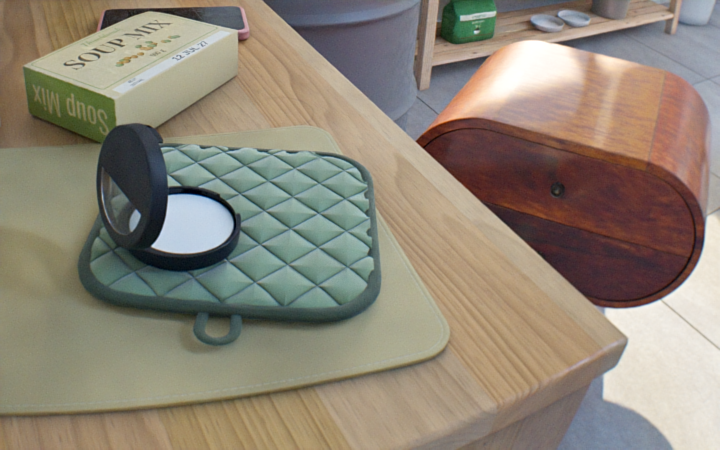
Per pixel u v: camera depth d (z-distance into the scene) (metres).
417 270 0.393
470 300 0.366
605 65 1.270
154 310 0.347
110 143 0.381
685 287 1.373
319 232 0.405
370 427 0.284
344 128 0.552
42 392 0.290
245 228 0.408
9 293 0.354
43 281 0.367
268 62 0.664
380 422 0.286
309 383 0.308
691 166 0.970
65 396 0.290
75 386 0.297
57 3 0.796
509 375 0.309
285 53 0.684
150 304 0.347
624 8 2.744
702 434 0.960
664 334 1.242
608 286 1.028
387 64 1.555
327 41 1.460
